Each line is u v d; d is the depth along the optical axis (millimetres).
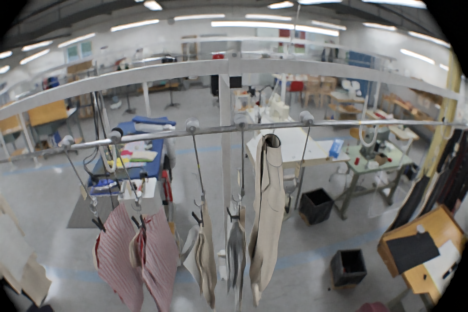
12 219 1220
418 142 4500
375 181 3294
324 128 4994
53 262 2058
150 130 2809
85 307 1664
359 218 2664
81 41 6520
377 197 2967
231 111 5862
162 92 7734
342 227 2575
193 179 3518
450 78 1567
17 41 4083
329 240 2431
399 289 1649
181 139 4630
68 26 5725
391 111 5892
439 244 1236
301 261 2233
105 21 6291
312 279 2024
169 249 1438
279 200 787
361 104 6729
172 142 2595
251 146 2576
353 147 2694
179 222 2784
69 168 3837
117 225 1206
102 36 6587
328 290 1877
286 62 880
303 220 2738
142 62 3330
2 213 1141
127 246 1317
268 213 839
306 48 8087
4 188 3207
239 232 1174
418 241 1337
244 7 6833
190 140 4581
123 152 2443
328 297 1812
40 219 2641
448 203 1543
